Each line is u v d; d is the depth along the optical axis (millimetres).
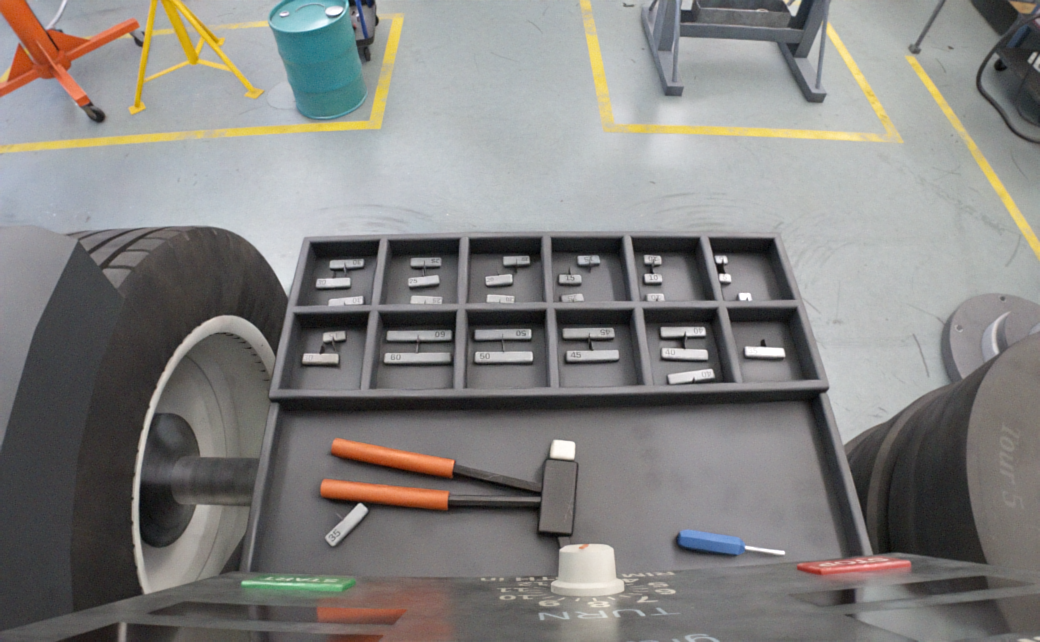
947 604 211
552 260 693
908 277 1801
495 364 649
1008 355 690
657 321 675
